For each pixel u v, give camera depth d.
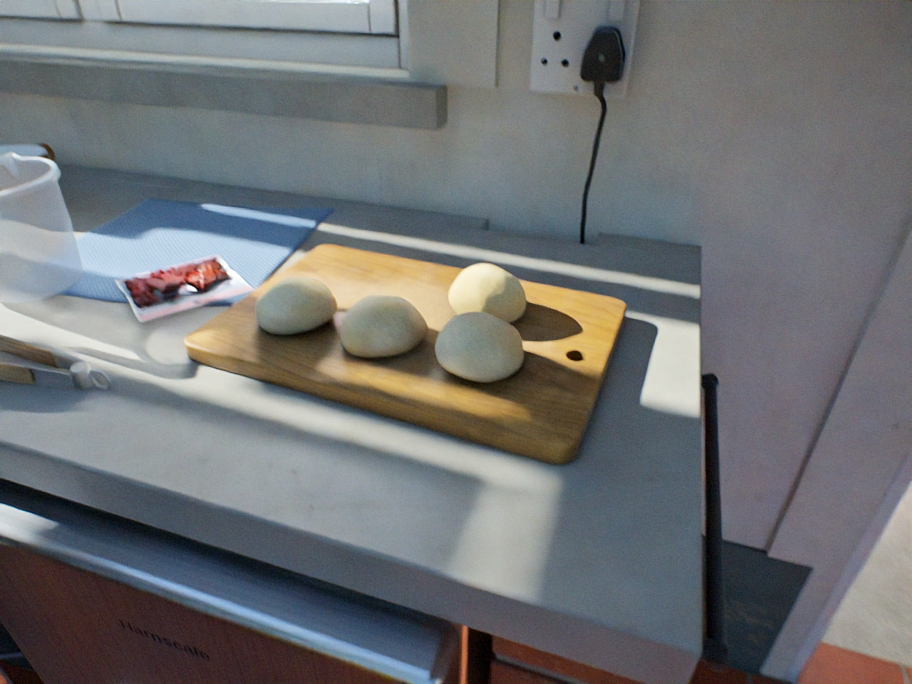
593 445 0.482
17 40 1.086
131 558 0.478
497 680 0.484
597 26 0.694
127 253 0.776
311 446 0.479
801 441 0.928
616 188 0.821
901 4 0.629
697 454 0.474
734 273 0.829
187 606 0.452
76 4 1.007
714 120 0.740
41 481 0.493
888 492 0.925
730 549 1.075
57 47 1.066
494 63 0.777
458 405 0.491
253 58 0.957
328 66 0.917
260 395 0.533
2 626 1.039
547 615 0.368
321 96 0.841
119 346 0.597
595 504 0.431
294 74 0.880
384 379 0.521
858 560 1.008
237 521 0.427
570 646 0.377
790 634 1.146
